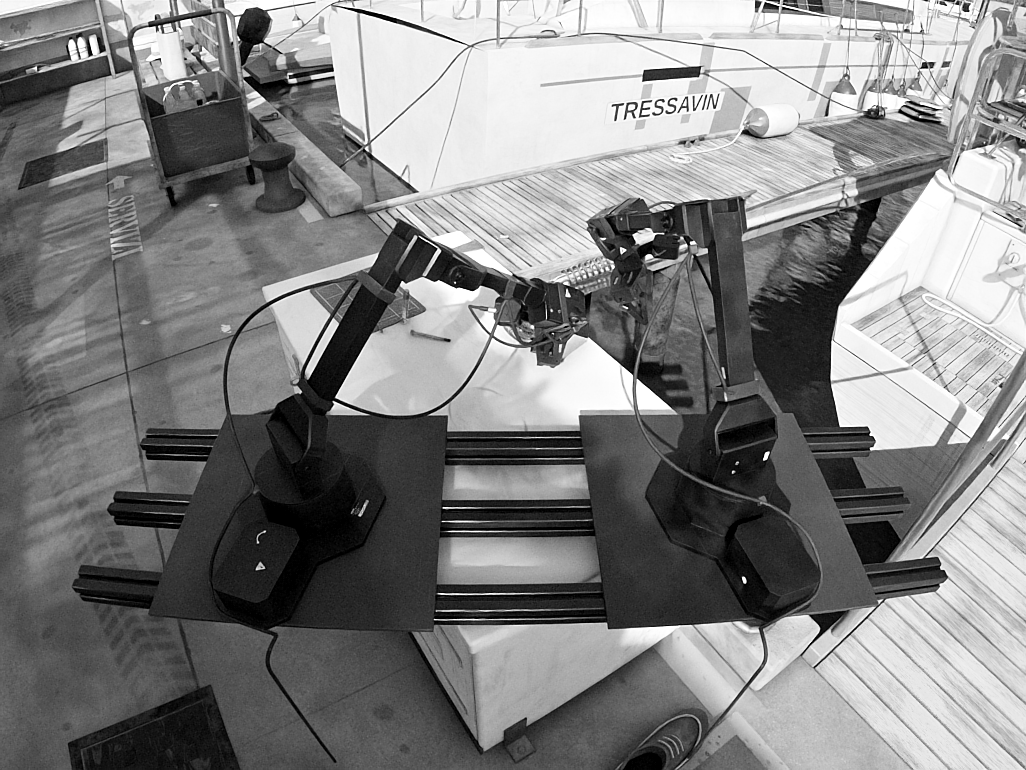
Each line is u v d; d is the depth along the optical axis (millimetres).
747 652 1207
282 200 2975
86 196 3236
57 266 2598
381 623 732
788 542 765
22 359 2056
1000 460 1630
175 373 2011
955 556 1480
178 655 1259
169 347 2122
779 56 4882
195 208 3028
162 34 3360
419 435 980
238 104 2893
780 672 1266
